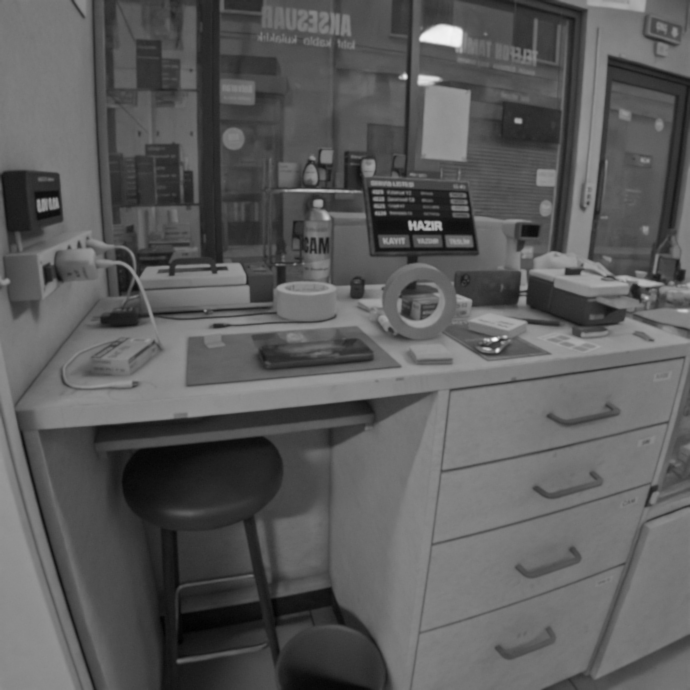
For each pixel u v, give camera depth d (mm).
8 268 485
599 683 1063
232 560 1234
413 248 986
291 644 923
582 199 2997
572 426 726
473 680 865
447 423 647
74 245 644
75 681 545
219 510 777
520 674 914
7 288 491
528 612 846
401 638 795
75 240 650
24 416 477
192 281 850
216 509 776
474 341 745
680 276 1363
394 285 723
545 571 769
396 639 820
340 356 630
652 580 933
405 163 2685
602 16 2692
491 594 791
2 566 466
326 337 740
